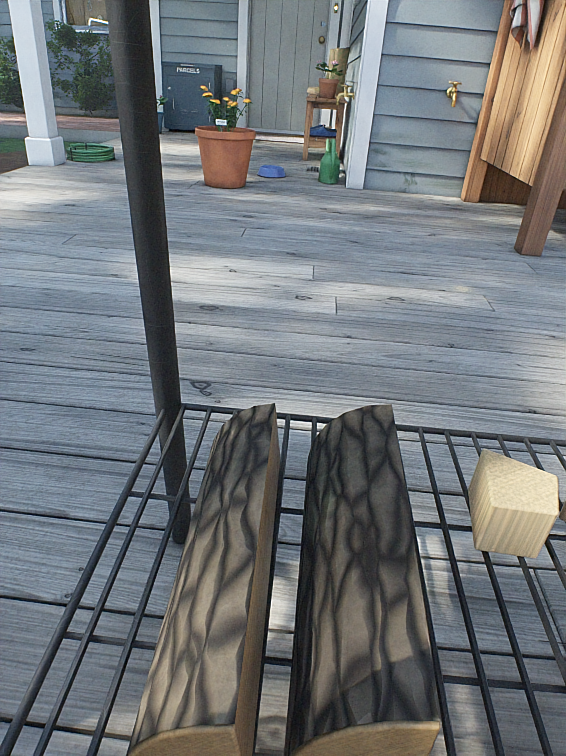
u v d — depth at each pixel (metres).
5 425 0.933
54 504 0.777
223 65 5.193
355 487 0.389
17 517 0.749
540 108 2.106
